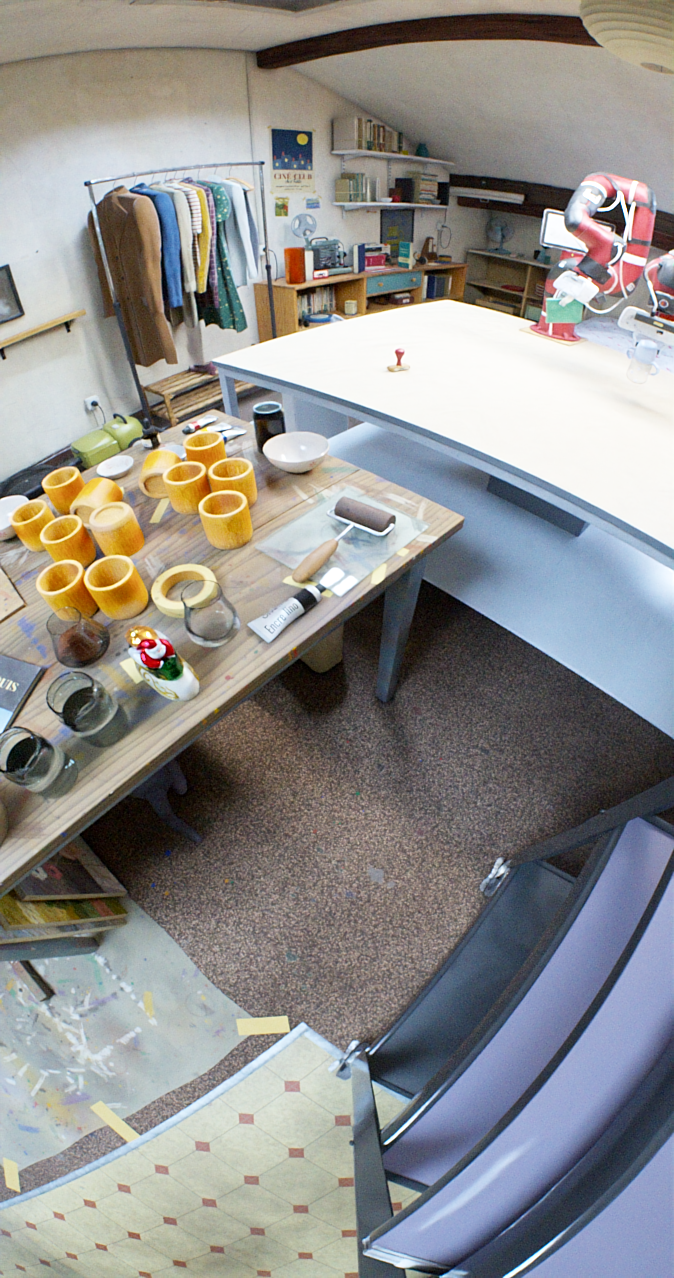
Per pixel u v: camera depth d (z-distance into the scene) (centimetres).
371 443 193.2
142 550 82.2
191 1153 68.4
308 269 225.8
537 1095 21.3
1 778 57.1
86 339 195.6
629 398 118.7
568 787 129.3
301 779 133.2
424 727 142.0
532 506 163.2
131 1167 62.9
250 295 241.9
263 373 121.2
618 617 137.2
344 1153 70.4
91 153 112.2
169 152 134.1
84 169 118.1
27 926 73.4
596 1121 19.1
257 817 126.7
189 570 75.5
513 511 166.2
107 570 71.2
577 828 75.9
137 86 87.7
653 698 120.4
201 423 106.6
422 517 85.9
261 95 123.7
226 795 130.4
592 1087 21.0
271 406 93.2
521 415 105.9
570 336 148.3
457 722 142.7
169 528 85.5
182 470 85.3
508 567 149.2
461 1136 35.7
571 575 147.4
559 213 106.2
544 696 147.2
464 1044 46.2
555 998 46.8
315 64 105.7
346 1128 75.4
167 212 135.2
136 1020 92.1
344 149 175.5
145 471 84.9
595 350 146.1
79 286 170.0
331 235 239.5
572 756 134.9
